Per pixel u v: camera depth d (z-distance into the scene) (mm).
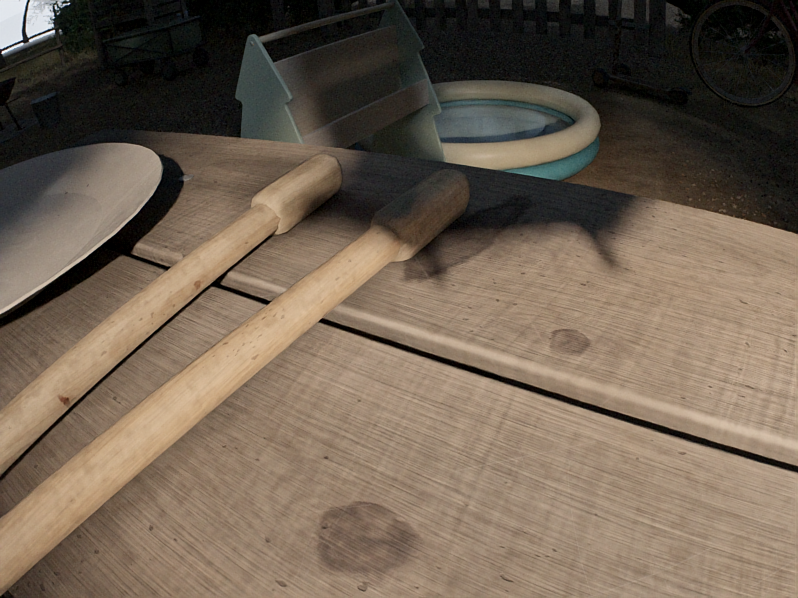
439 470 144
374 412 163
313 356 186
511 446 148
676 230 231
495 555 122
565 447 145
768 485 124
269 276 229
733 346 168
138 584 120
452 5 6985
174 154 379
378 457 149
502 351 179
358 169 314
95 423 167
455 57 3992
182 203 303
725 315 182
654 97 2896
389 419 160
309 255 240
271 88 1255
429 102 1725
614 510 127
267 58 1214
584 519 126
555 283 207
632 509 126
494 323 191
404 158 322
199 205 297
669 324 181
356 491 140
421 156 1856
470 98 2656
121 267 250
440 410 161
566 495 133
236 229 228
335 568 123
